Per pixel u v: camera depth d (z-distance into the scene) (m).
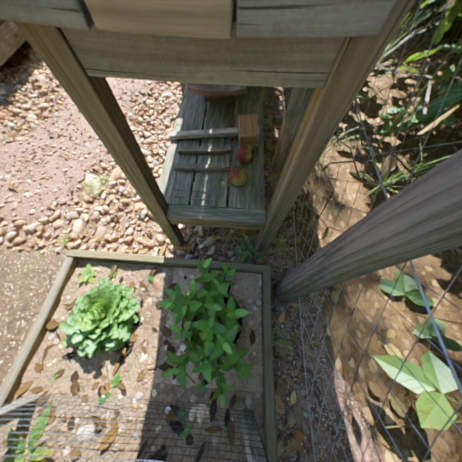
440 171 0.183
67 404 0.555
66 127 1.160
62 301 0.675
